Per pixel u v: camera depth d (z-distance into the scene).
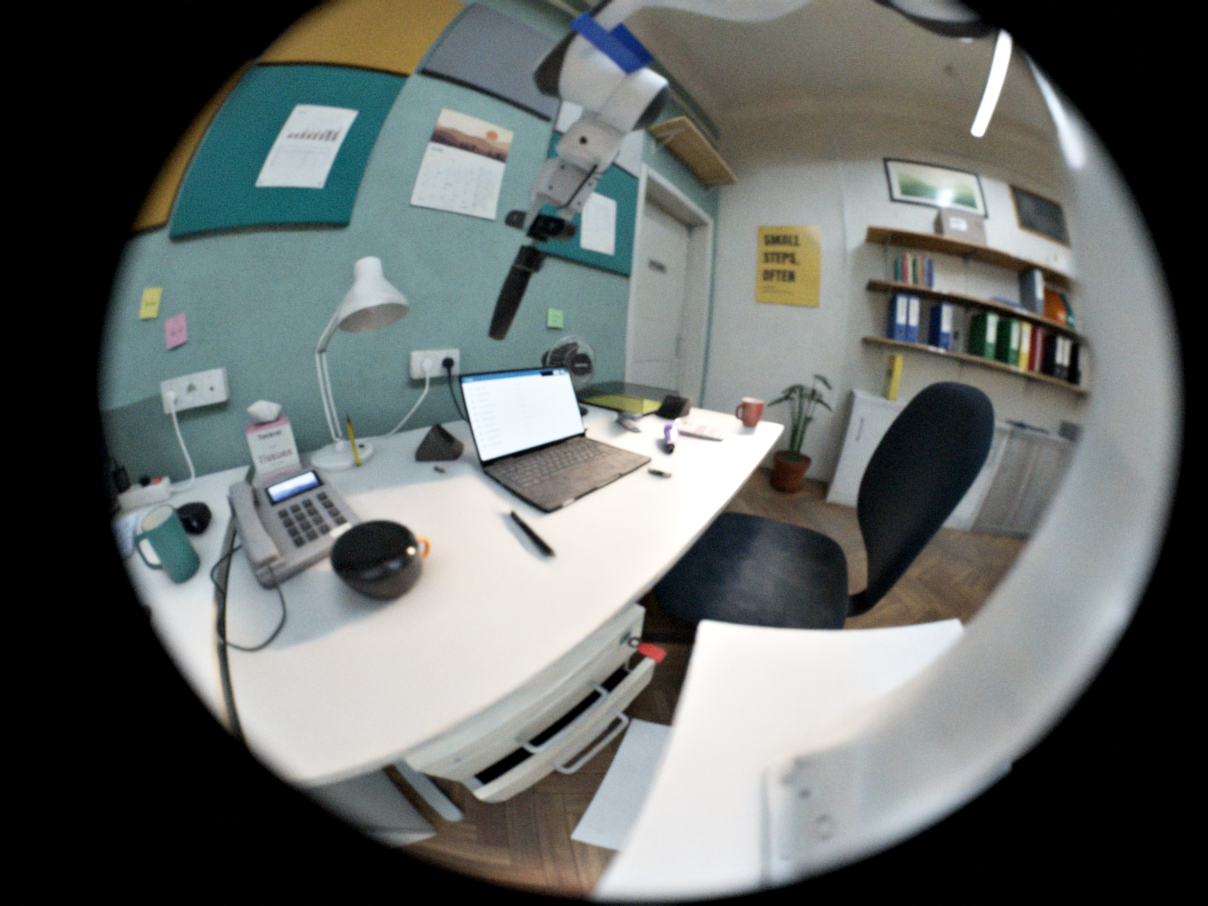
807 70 0.980
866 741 0.051
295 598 0.141
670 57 1.095
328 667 0.093
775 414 2.259
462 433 0.760
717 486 0.576
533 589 0.286
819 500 1.789
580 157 0.323
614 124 0.291
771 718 0.129
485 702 0.134
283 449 0.346
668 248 1.981
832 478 1.846
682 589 0.559
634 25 0.744
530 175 0.858
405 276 0.653
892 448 0.550
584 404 1.197
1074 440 0.595
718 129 1.928
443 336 0.806
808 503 1.757
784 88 1.292
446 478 0.509
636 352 1.924
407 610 0.207
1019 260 0.747
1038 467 0.796
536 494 0.481
